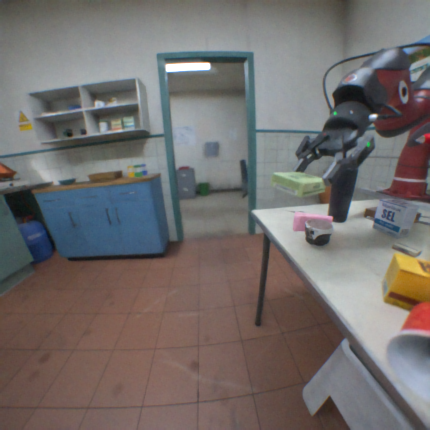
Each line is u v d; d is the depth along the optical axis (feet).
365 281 0.903
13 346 2.467
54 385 1.984
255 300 3.579
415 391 0.402
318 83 5.126
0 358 2.257
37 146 4.985
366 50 4.012
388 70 0.748
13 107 4.498
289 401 1.798
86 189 4.372
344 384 1.260
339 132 0.832
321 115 5.503
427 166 2.009
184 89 11.681
